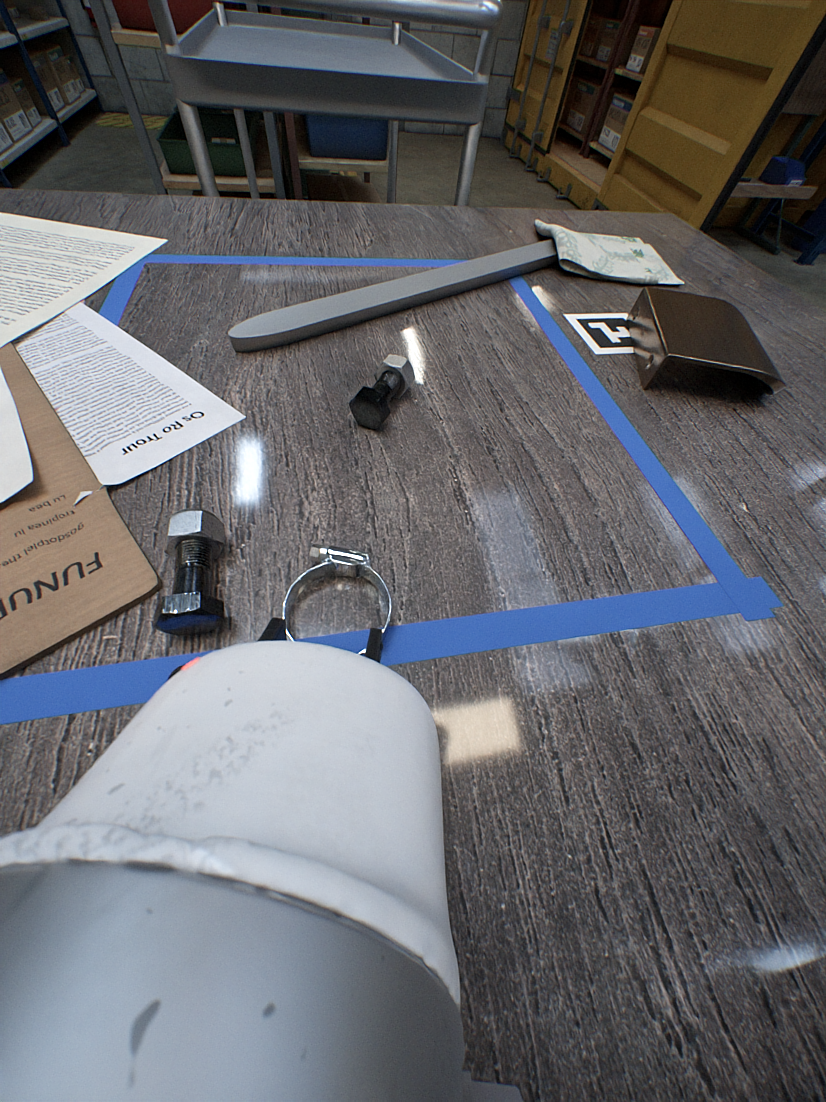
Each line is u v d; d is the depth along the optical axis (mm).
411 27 3558
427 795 73
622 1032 104
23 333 253
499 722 145
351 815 59
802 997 110
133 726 76
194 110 518
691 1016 107
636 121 2348
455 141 4055
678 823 132
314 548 169
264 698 74
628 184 2435
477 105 555
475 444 232
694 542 201
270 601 166
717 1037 105
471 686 152
